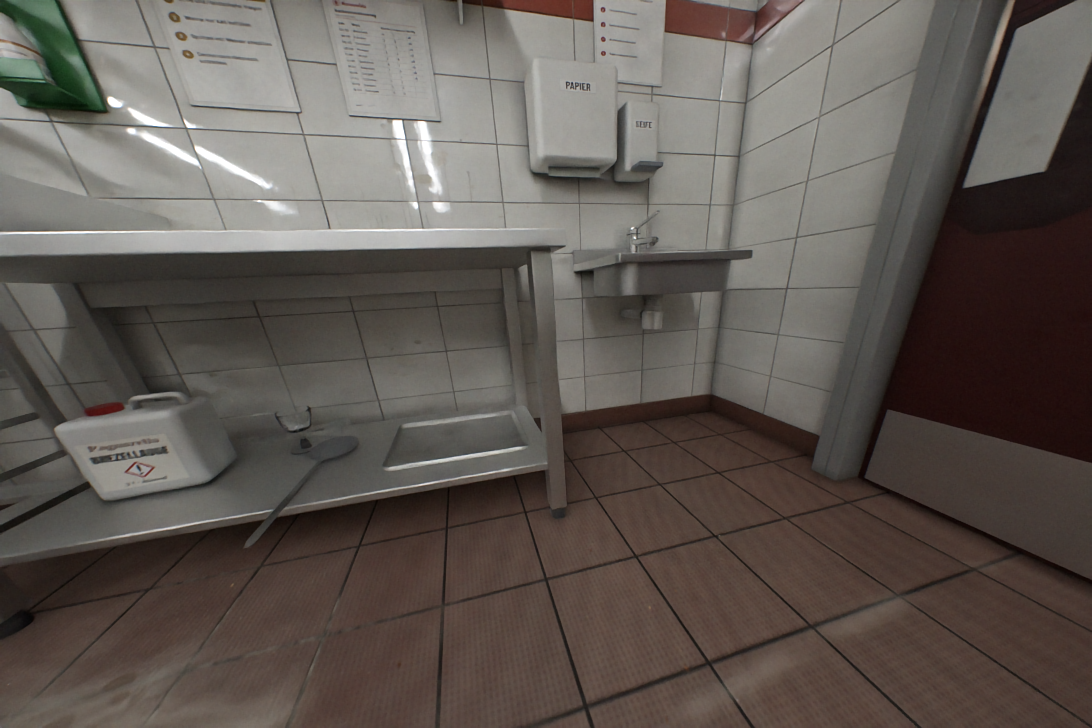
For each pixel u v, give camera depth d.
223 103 0.730
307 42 0.734
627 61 0.895
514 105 0.869
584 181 0.973
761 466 0.943
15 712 0.447
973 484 0.654
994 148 0.565
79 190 0.723
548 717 0.413
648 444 1.108
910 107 0.615
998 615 0.506
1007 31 0.535
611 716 0.410
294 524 0.797
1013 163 0.549
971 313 0.621
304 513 0.837
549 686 0.445
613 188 1.000
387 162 0.842
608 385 1.230
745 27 0.943
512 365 1.034
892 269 0.678
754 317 1.104
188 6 0.671
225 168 0.770
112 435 0.615
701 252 0.795
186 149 0.743
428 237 0.483
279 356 0.928
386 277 0.873
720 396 1.315
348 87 0.772
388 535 0.744
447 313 1.001
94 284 0.734
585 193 0.985
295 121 0.773
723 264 0.844
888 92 0.697
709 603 0.548
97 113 0.693
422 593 0.594
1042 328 0.548
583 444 1.131
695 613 0.533
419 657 0.489
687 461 0.989
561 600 0.567
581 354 1.160
